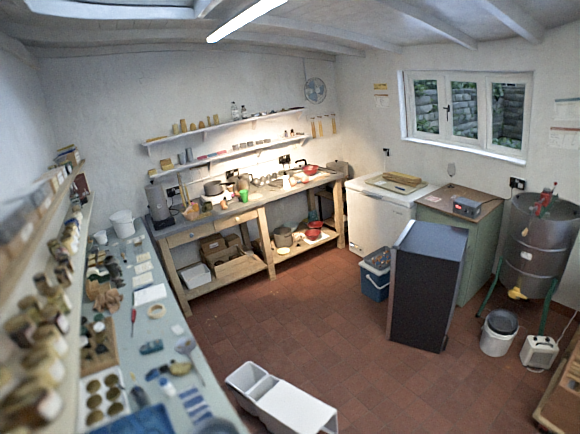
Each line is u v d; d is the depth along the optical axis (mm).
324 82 3579
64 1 1271
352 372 2023
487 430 1372
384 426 1566
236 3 1629
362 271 2718
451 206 2252
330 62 3535
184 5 1603
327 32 2186
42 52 1956
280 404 1535
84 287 1799
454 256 1707
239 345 2423
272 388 1649
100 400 967
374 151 3521
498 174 2241
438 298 1829
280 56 3188
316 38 2633
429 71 2590
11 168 1157
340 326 2482
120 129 2577
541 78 1662
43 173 1566
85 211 2018
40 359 584
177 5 1581
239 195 2969
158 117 2738
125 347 1278
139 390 969
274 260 3209
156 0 1504
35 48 1926
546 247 1529
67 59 2107
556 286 1638
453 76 2407
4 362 709
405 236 2039
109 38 1824
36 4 1224
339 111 3800
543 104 1706
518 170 2053
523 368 1653
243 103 3147
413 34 2126
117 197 2742
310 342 2369
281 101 3367
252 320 2696
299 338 2423
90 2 1327
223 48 2792
